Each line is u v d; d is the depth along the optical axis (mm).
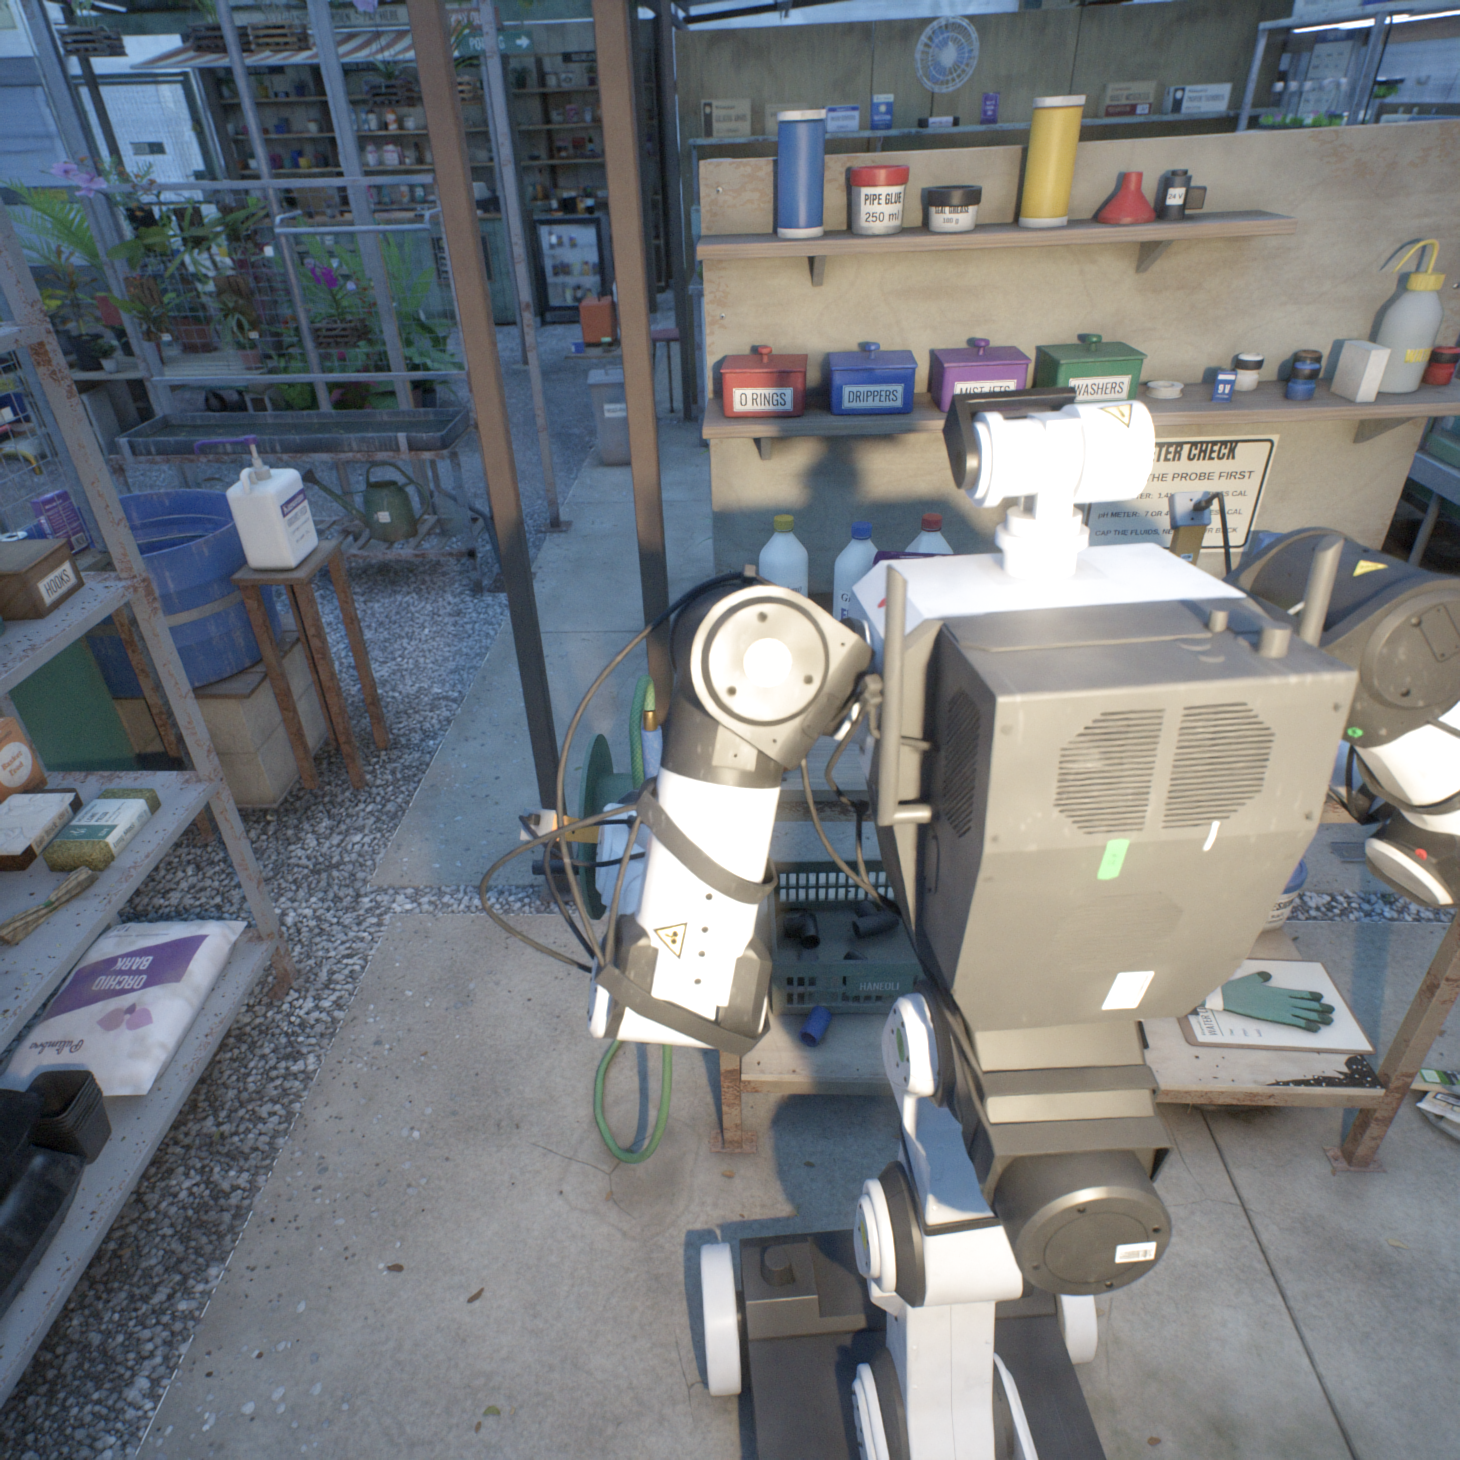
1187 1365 1556
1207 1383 1534
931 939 709
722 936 696
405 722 3279
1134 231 1416
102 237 3859
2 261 1492
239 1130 1979
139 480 5628
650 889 704
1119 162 1484
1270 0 5035
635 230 1635
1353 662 648
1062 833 569
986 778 556
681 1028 718
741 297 1608
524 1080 2049
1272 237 1528
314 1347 1627
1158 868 592
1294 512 1755
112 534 1721
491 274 9013
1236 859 592
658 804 697
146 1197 1866
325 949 2403
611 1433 1505
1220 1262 1687
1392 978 2196
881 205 1444
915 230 1498
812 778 1440
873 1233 1062
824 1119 1943
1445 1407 1502
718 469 1763
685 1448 1484
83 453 1645
